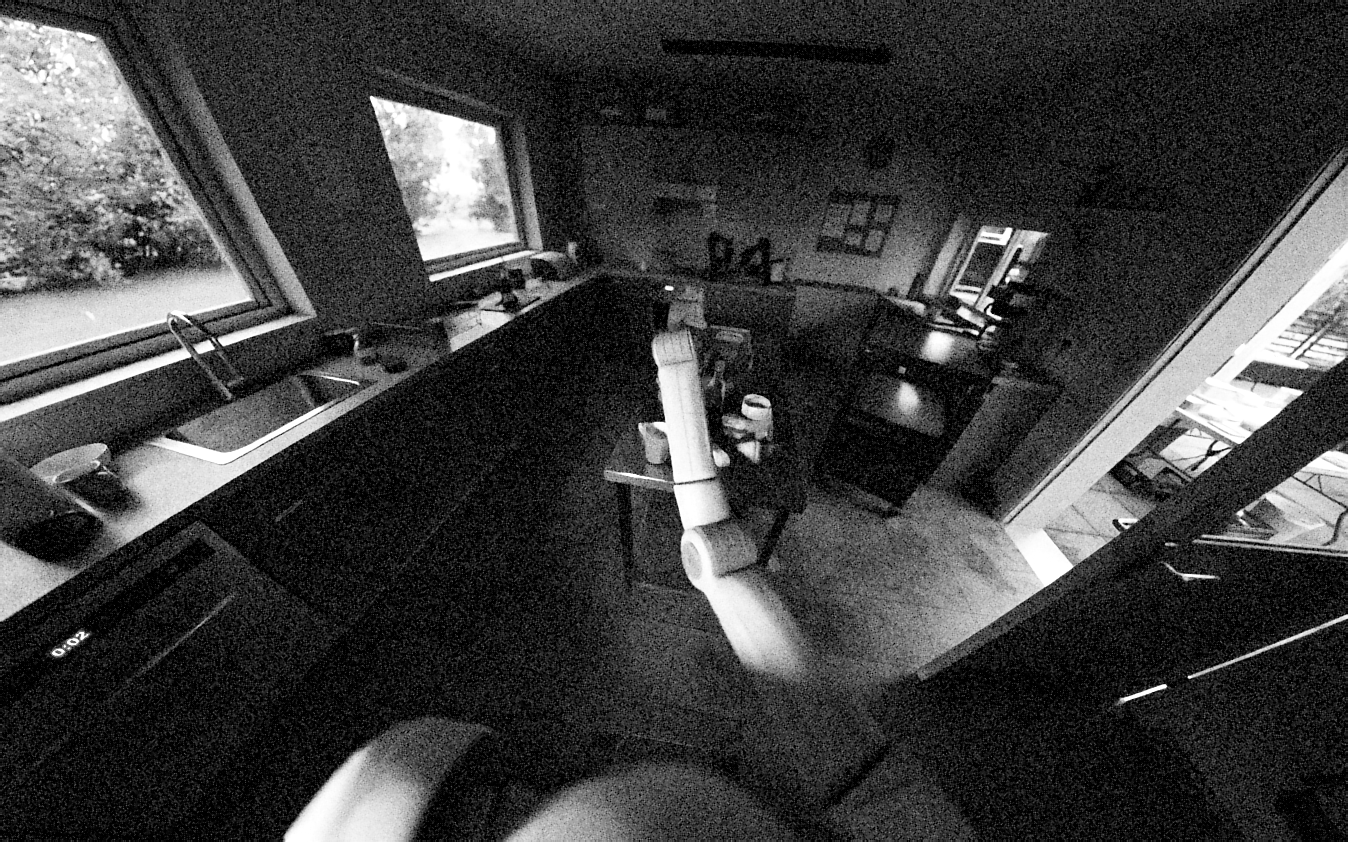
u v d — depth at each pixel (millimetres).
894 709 1185
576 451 2317
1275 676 835
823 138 2532
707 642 1364
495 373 1931
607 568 1615
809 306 3633
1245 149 1045
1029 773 1022
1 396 735
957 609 1521
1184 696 1022
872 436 2373
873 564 1714
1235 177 1073
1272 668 839
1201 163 1179
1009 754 1068
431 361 1444
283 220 1223
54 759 543
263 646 924
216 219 1125
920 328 1893
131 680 627
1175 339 1235
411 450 1427
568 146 3135
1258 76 1007
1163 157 1316
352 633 1263
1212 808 883
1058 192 1848
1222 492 547
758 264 3385
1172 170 1281
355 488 1193
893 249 3158
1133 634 906
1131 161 1451
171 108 948
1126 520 745
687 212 3303
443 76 1777
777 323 3241
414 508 1481
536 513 1856
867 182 2889
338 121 1335
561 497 1967
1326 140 844
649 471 979
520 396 2167
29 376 776
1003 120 2341
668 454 1048
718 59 2205
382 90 1614
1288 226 952
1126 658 1008
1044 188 1948
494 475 2070
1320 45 855
